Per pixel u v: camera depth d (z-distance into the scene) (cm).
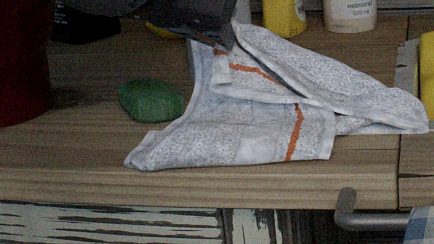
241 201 64.5
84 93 87.5
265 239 68.0
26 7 74.5
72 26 109.3
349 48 100.9
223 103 77.3
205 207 65.3
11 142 72.9
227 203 64.7
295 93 76.2
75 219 69.9
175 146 63.7
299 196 63.8
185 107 81.2
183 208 68.1
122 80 91.9
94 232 70.0
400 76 87.2
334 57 97.1
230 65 75.1
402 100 71.6
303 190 63.6
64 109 82.2
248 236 68.2
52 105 83.5
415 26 110.6
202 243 68.9
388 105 70.9
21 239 71.4
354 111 70.6
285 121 70.7
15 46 74.9
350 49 100.8
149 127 75.7
